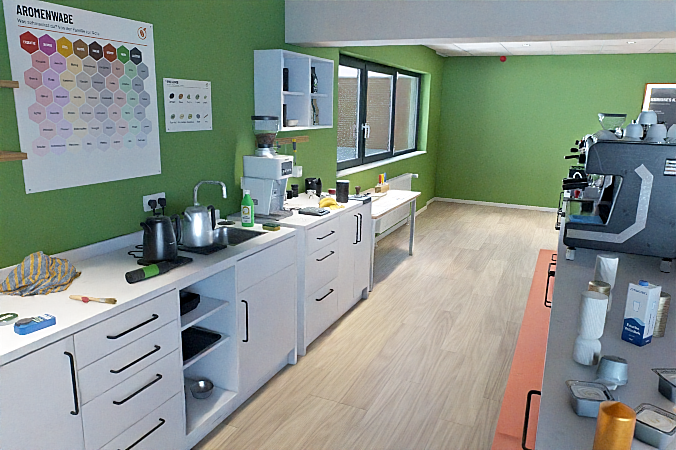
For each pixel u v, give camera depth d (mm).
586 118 8055
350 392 3000
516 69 8322
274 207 3441
